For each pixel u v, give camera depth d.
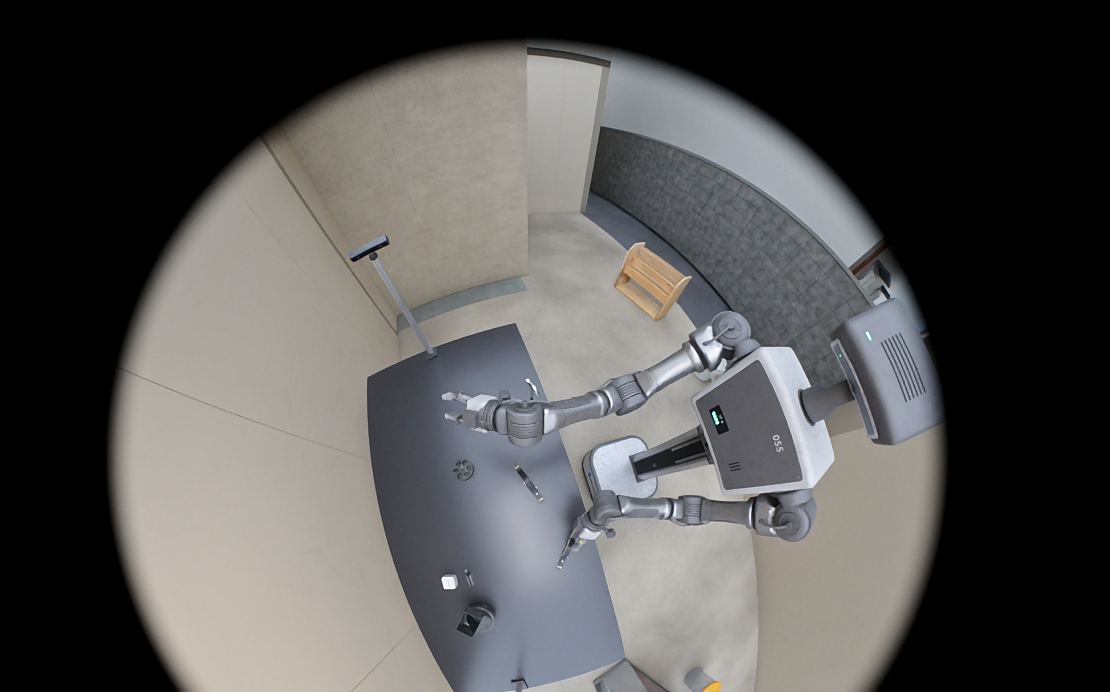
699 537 1.473
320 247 0.601
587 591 0.746
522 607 0.735
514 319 1.851
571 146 1.233
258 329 0.349
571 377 1.727
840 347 0.100
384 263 1.266
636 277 1.686
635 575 1.434
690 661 1.224
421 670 0.670
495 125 0.444
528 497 0.816
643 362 1.768
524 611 0.732
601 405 0.492
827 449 0.201
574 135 1.055
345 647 0.414
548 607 0.735
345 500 0.747
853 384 0.098
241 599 0.190
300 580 0.390
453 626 0.714
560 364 1.751
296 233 0.399
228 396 0.264
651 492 1.295
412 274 1.516
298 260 0.469
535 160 1.445
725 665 1.163
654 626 1.335
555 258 2.077
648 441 1.628
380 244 0.356
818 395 0.176
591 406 0.481
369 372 1.196
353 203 0.648
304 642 0.295
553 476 0.830
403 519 0.798
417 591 0.741
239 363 0.293
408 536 0.785
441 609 0.729
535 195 2.057
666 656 1.260
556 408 0.439
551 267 2.032
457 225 1.199
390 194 0.722
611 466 1.328
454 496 0.817
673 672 1.211
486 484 0.825
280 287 0.409
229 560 0.199
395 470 0.835
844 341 0.089
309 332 0.628
